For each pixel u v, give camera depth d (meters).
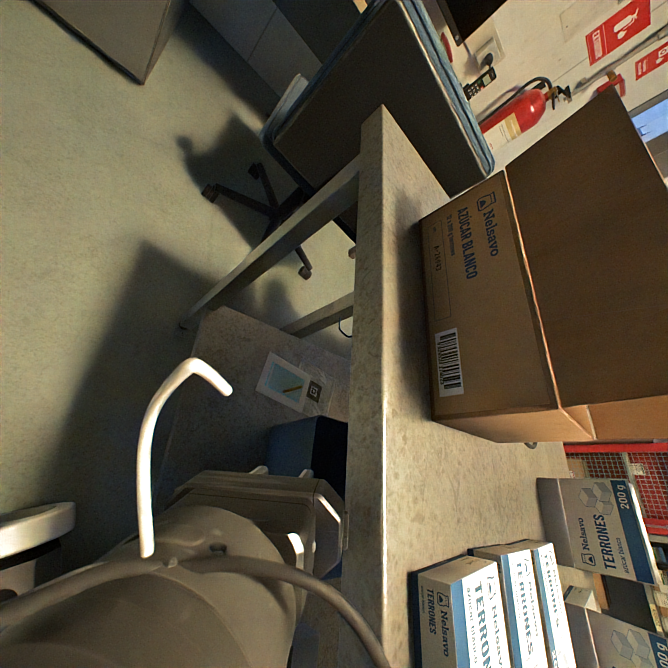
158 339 0.909
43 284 0.748
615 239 0.217
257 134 1.443
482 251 0.306
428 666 0.190
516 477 0.429
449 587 0.194
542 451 0.573
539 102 1.466
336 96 0.648
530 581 0.293
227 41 1.445
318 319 0.975
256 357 0.890
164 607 0.083
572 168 0.257
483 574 0.228
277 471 0.760
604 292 0.213
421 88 0.600
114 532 0.734
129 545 0.108
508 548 0.303
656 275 0.193
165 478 0.652
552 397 0.224
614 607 1.900
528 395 0.235
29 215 0.760
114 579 0.089
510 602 0.250
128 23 0.880
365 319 0.286
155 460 0.830
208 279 1.076
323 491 0.192
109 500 0.741
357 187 0.453
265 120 1.510
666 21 1.299
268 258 0.616
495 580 0.240
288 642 0.116
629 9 1.272
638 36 1.346
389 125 0.397
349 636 0.198
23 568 0.487
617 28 1.326
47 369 0.717
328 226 1.685
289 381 0.954
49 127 0.836
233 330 0.856
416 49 0.553
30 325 0.714
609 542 0.408
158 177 1.031
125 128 0.989
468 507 0.302
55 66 0.883
